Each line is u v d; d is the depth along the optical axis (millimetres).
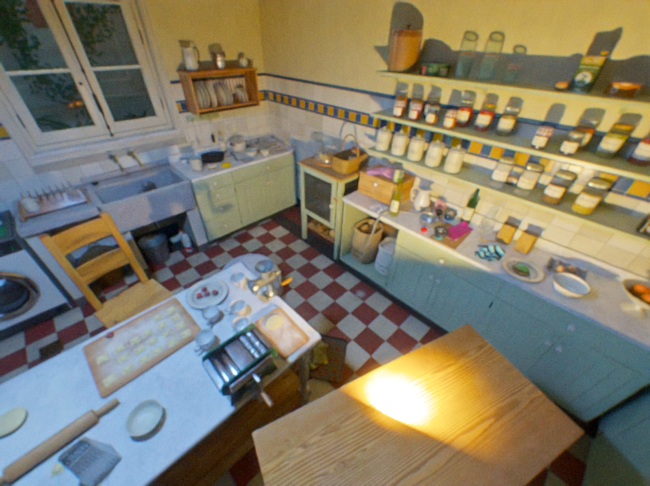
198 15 2653
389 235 2950
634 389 1489
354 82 2512
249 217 3468
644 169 1361
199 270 2967
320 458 879
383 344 2297
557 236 1871
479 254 1878
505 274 1747
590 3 1366
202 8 2650
